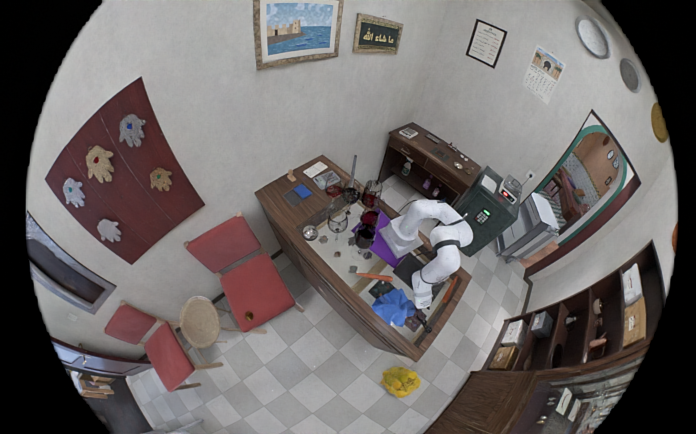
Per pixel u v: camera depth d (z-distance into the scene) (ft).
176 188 2.028
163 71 0.981
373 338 3.301
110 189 1.029
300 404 3.261
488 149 5.049
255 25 1.377
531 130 3.542
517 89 3.204
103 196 0.943
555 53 1.545
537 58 2.107
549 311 3.132
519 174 4.561
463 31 3.177
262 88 2.236
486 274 6.092
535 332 3.181
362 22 2.306
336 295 3.156
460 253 6.569
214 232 2.925
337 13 1.916
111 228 1.173
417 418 3.085
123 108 0.766
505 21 2.038
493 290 5.696
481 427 1.555
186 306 3.117
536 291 4.986
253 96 2.225
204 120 1.883
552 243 7.388
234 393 3.028
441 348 4.506
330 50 2.462
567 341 1.903
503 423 1.213
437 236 1.885
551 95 2.426
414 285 2.372
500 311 5.178
